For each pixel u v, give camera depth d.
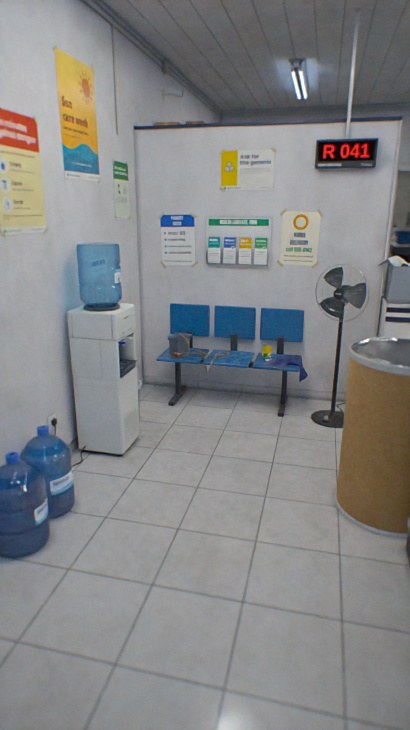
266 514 2.657
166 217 4.108
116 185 3.704
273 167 3.791
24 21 2.485
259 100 6.200
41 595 2.099
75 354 3.095
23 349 2.693
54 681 1.719
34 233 2.711
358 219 3.758
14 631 1.921
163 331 4.427
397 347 2.543
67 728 1.564
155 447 3.395
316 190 3.768
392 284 3.575
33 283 2.738
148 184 4.063
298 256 3.945
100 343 3.029
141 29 3.732
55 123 2.832
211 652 1.832
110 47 3.439
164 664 1.784
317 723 1.581
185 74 4.994
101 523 2.578
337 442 3.473
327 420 3.744
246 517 2.631
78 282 3.245
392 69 4.796
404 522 2.452
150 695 1.671
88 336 3.034
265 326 4.099
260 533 2.502
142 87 4.061
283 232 3.917
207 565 2.277
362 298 3.413
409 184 10.818
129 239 4.036
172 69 4.711
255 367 3.823
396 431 2.324
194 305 4.195
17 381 2.661
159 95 4.466
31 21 2.541
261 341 4.234
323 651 1.838
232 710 1.621
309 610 2.025
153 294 4.343
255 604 2.054
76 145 3.078
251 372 4.341
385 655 1.822
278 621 1.970
